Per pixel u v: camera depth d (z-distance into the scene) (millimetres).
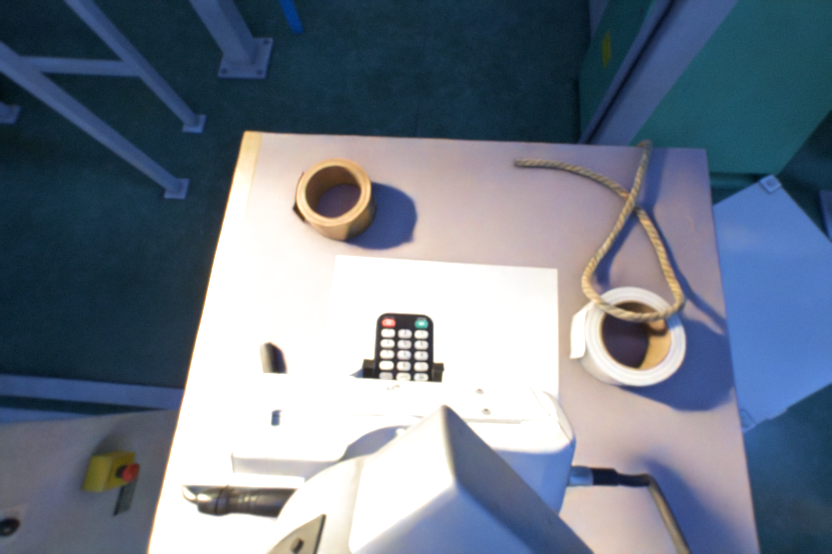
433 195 524
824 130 1349
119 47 1147
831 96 1034
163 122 1515
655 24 663
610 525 408
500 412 219
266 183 544
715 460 419
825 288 783
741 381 745
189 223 1390
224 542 425
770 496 1062
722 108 1078
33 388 1197
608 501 415
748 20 928
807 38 945
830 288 783
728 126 1113
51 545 763
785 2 898
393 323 300
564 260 490
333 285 497
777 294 785
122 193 1439
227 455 177
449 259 499
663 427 431
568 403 444
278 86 1532
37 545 737
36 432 719
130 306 1317
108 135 1116
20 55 1642
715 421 430
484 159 535
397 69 1523
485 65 1505
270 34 1606
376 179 536
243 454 176
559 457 181
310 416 207
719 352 449
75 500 805
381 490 104
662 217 498
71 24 1675
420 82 1500
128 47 1168
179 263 1350
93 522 850
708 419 431
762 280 795
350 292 493
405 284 492
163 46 1618
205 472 178
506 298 480
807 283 788
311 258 510
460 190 524
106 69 1245
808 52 966
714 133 1132
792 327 766
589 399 444
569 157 529
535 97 1453
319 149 554
